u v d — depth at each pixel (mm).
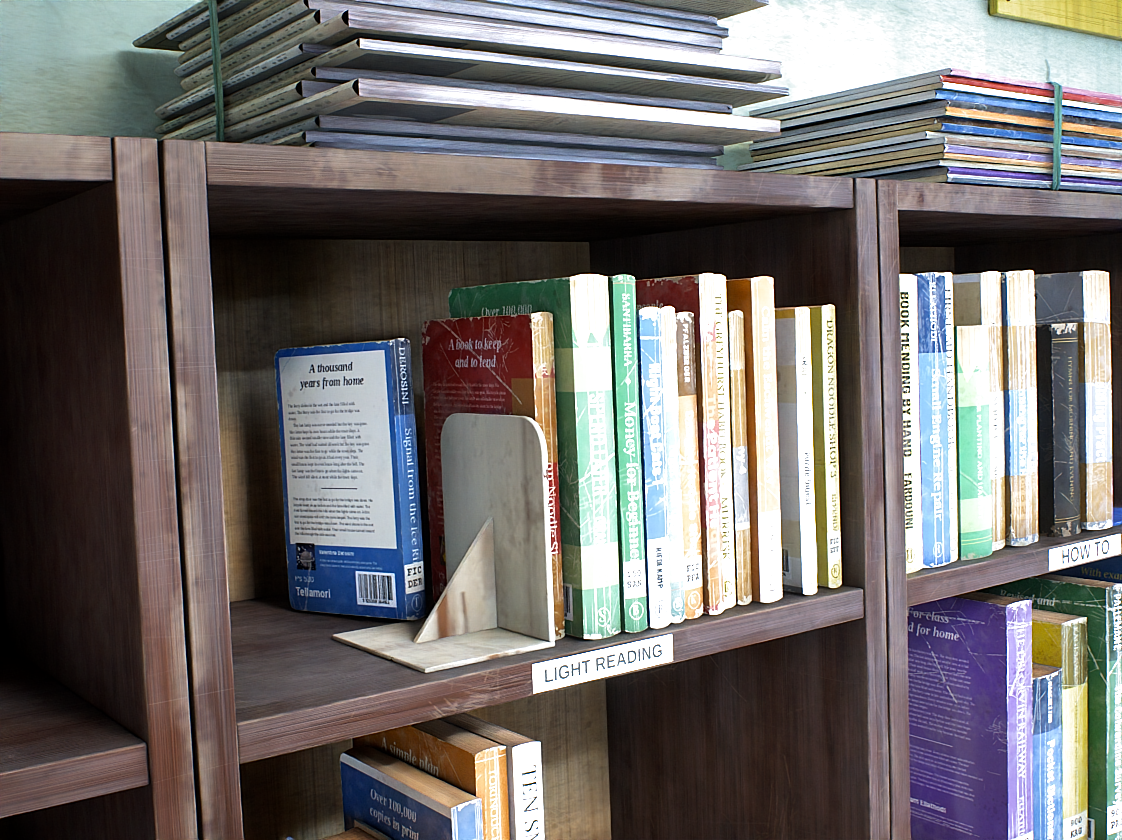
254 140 723
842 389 873
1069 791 1072
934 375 924
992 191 940
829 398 865
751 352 825
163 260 591
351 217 784
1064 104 1031
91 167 566
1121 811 1086
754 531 833
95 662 645
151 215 580
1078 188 1041
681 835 1038
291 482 858
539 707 1066
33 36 826
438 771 753
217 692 604
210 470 600
